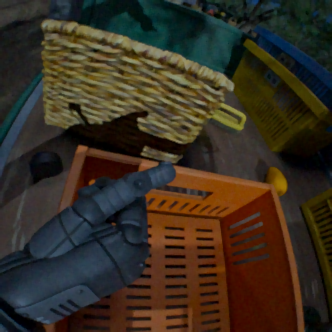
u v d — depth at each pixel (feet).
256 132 2.460
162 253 1.043
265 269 0.827
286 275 0.700
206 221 1.287
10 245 0.772
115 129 1.284
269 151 2.294
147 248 0.336
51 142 1.265
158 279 0.936
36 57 4.997
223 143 2.003
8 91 3.764
